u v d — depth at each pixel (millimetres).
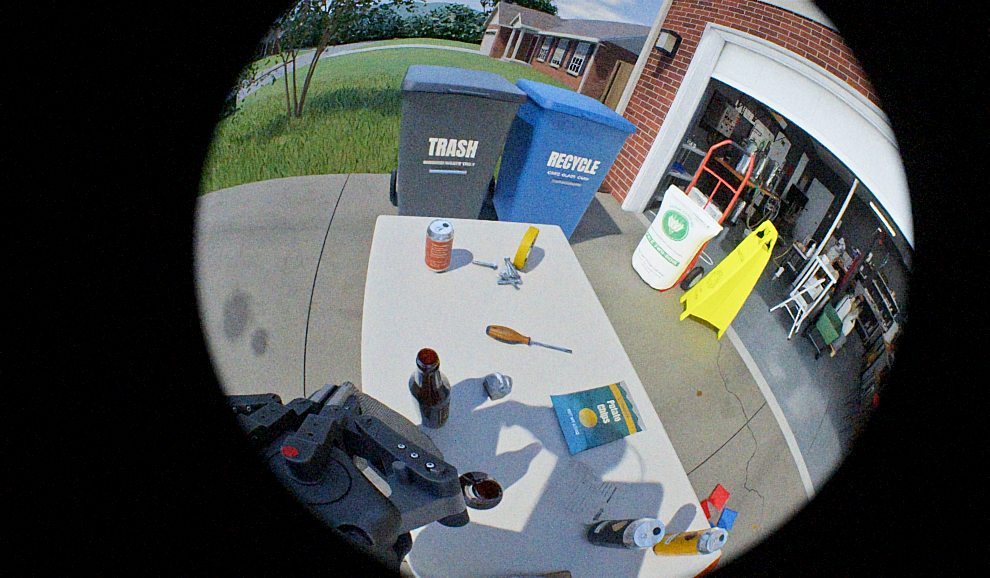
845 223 4894
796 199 5226
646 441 505
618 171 3218
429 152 1329
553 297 760
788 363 2030
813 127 1353
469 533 262
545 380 568
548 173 1712
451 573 169
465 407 464
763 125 3768
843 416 1499
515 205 1845
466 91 1123
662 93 2537
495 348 589
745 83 1876
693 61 2083
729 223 4350
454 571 176
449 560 195
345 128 2644
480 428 442
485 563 212
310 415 60
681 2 1998
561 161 1675
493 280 735
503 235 886
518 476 387
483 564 209
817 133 1329
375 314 533
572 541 290
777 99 1614
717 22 1709
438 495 54
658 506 371
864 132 867
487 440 427
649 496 392
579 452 457
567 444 462
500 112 1328
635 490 403
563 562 244
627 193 3097
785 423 1413
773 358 2022
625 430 507
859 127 904
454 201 1614
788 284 3574
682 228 1940
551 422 496
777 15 1079
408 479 57
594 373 617
